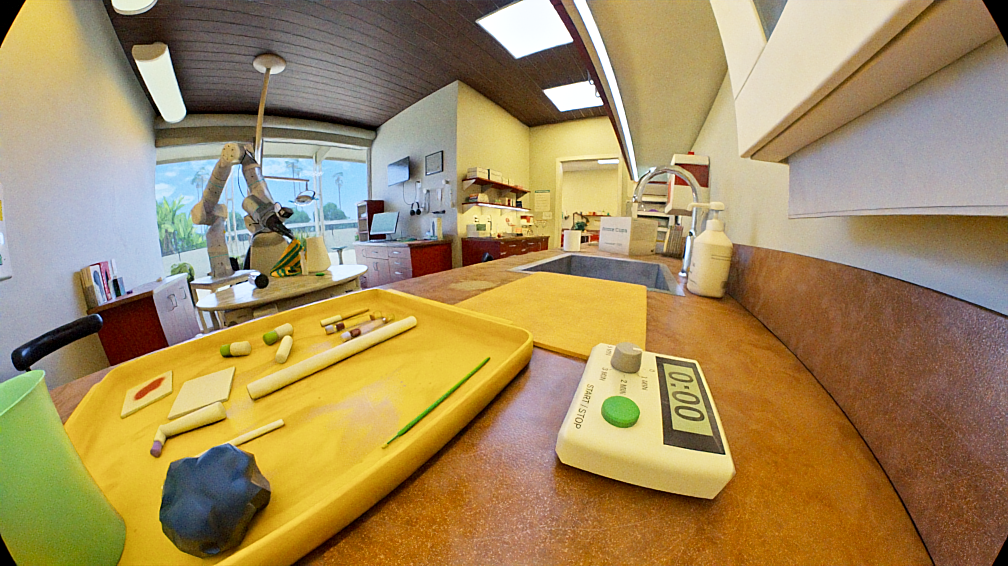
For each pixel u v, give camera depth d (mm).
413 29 1189
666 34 231
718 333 196
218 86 855
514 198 3424
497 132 2802
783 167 166
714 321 227
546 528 59
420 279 437
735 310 259
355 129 2774
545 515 64
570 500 70
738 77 104
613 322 229
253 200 722
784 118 65
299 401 105
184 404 64
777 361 130
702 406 80
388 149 2976
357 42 1180
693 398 86
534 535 57
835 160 51
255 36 631
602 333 205
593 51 332
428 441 83
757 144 107
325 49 1128
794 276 147
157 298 574
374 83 1862
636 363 111
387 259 2475
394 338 193
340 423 96
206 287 664
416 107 2480
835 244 92
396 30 1160
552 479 80
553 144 3321
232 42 545
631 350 115
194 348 111
